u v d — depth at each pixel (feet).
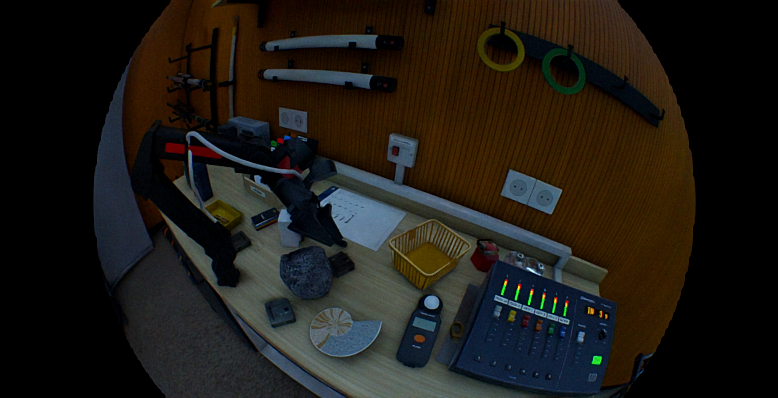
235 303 1.549
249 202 2.597
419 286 1.970
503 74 1.820
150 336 2.592
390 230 2.521
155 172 0.934
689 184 0.890
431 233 2.347
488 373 1.208
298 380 3.078
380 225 2.566
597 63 1.310
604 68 1.253
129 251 3.609
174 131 0.970
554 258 2.219
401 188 2.665
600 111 1.504
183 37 3.749
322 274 1.608
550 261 2.256
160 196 1.015
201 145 1.100
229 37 2.995
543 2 1.276
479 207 2.509
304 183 1.622
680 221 1.157
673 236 1.291
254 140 1.396
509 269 1.741
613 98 1.370
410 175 2.717
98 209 1.975
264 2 2.317
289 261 1.601
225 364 3.136
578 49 1.352
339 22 2.202
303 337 1.467
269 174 1.457
